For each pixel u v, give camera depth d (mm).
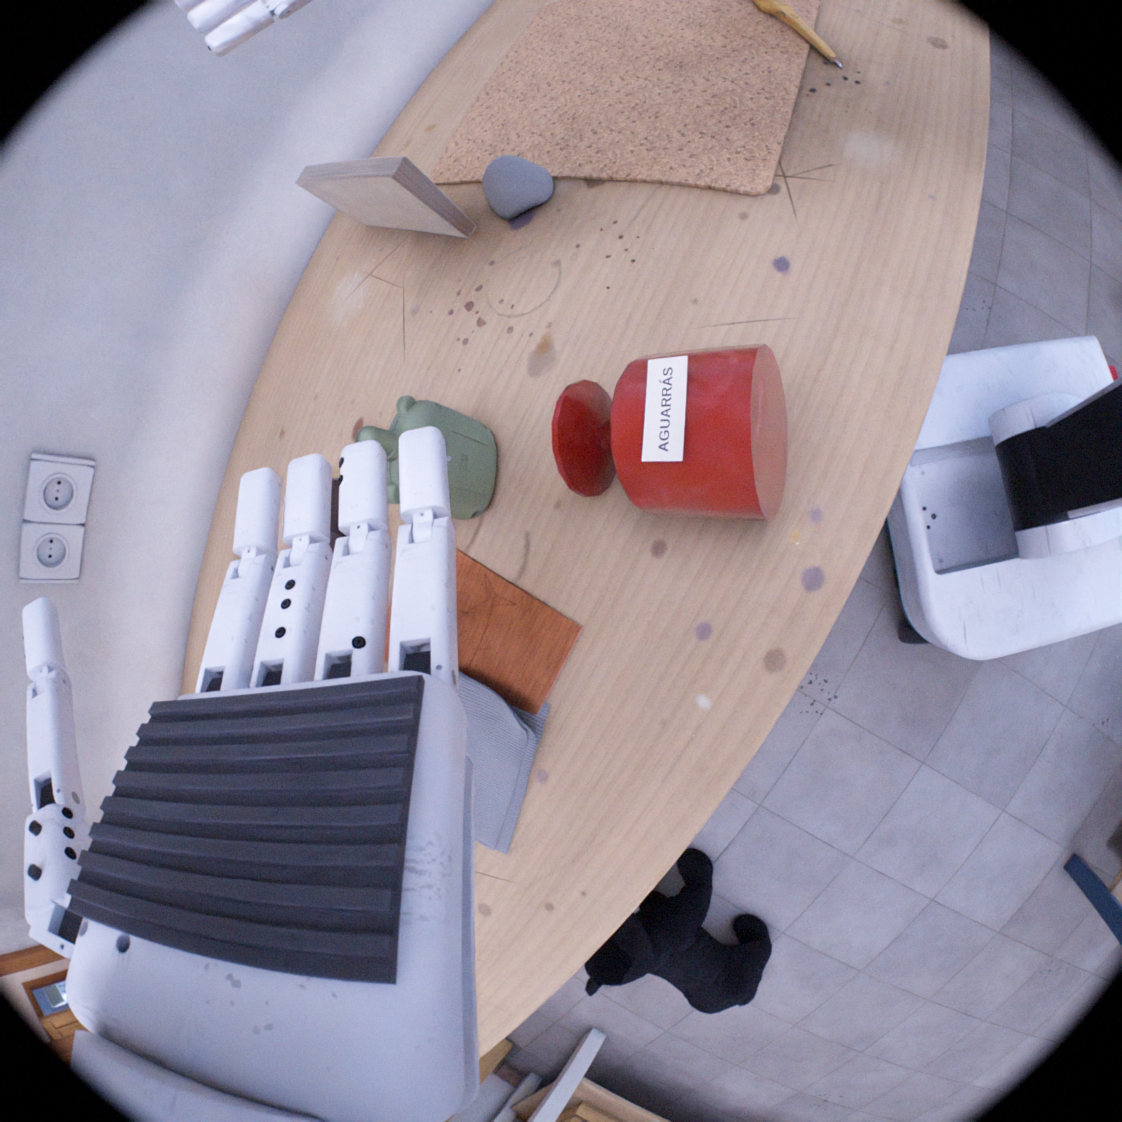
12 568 334
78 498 381
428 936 57
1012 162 697
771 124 262
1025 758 783
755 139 269
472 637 368
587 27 330
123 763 553
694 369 213
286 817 67
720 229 290
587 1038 1190
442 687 99
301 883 58
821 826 1011
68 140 180
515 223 363
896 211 233
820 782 1022
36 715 90
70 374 323
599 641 328
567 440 269
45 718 90
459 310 385
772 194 272
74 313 295
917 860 889
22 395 283
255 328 490
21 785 384
